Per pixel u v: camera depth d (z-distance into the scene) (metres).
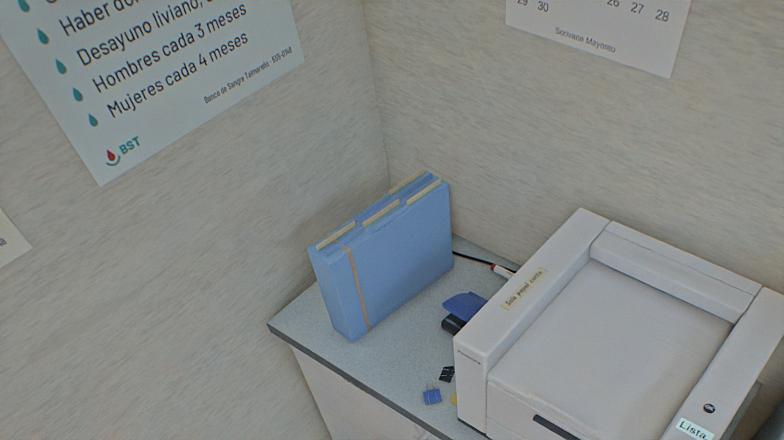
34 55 0.732
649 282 1.000
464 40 1.014
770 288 1.004
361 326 1.229
